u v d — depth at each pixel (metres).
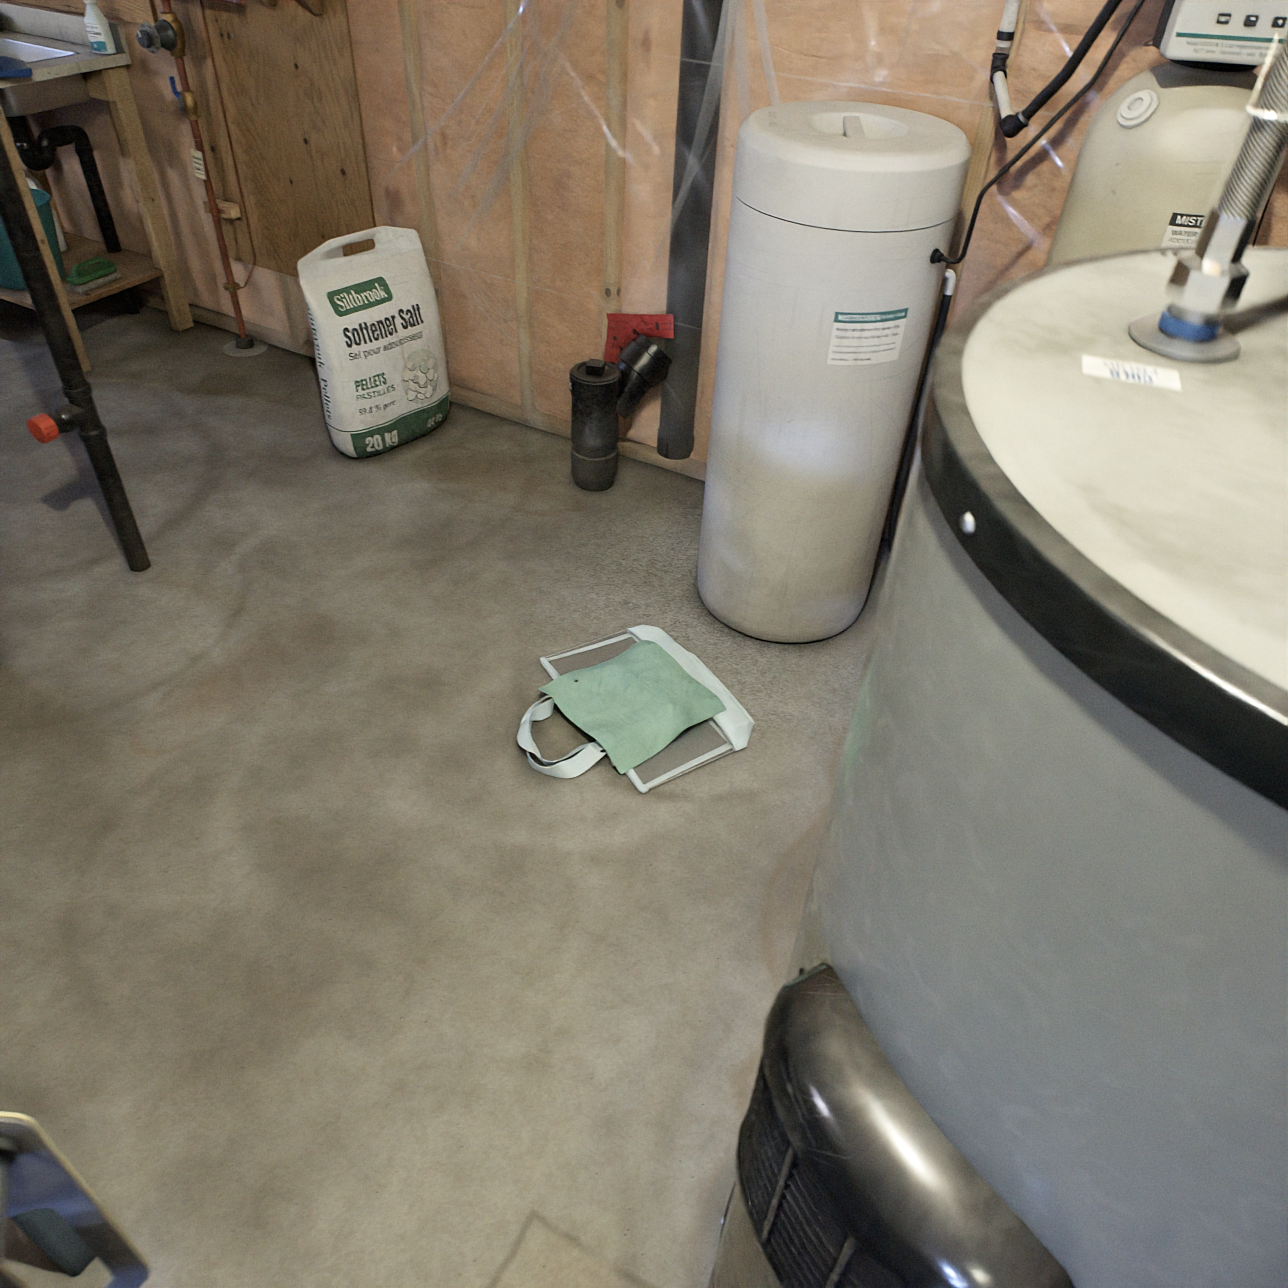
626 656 2.214
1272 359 0.557
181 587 2.398
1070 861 0.440
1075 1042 0.479
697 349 2.672
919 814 0.544
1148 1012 0.436
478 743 2.044
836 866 0.697
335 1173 1.404
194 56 2.876
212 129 2.999
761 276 1.819
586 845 1.857
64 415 2.109
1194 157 1.504
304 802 1.910
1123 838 0.410
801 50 2.106
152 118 3.112
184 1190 1.380
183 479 2.763
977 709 0.473
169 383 3.192
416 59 2.558
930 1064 0.593
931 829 0.534
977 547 0.448
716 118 2.307
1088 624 0.388
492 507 2.714
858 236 1.704
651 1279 1.319
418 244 2.780
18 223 1.892
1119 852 0.414
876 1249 0.595
